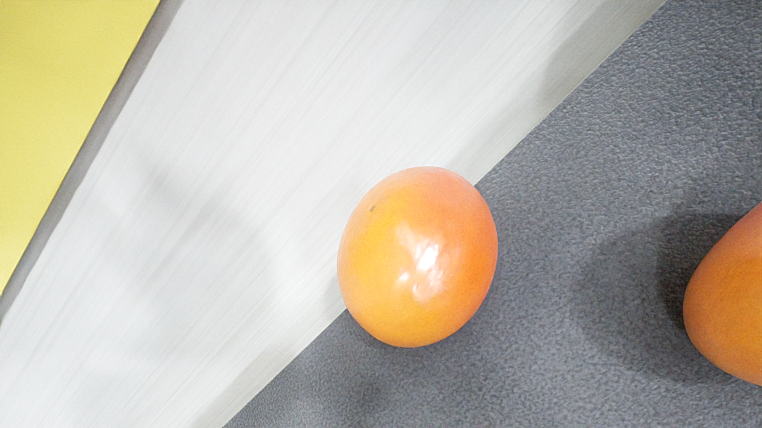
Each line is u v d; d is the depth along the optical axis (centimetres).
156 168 12.6
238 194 15.1
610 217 14.0
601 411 13.8
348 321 19.4
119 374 20.2
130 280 15.7
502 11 14.9
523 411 15.0
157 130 11.7
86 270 14.2
